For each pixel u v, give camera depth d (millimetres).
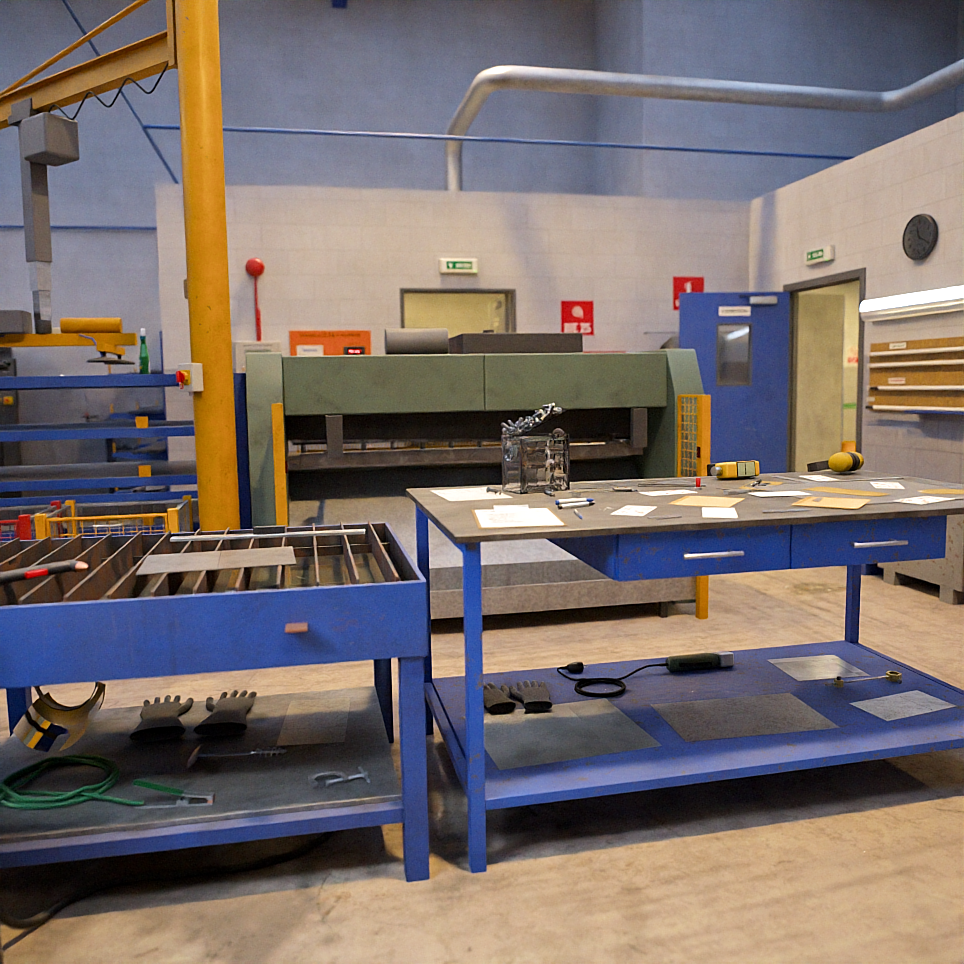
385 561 2293
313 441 4849
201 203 3781
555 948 1849
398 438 4910
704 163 9864
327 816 2061
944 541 2346
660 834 2318
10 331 4555
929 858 2162
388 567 2213
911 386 5506
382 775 2246
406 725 2068
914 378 5519
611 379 4665
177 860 2225
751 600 4817
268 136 10416
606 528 2095
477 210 6974
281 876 2146
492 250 7033
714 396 6974
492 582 4533
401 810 2098
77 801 2104
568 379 4613
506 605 4268
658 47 9609
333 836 2339
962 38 10322
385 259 6857
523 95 11028
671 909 1980
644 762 2328
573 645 4045
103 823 2007
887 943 1834
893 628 4208
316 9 10382
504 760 2355
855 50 10128
